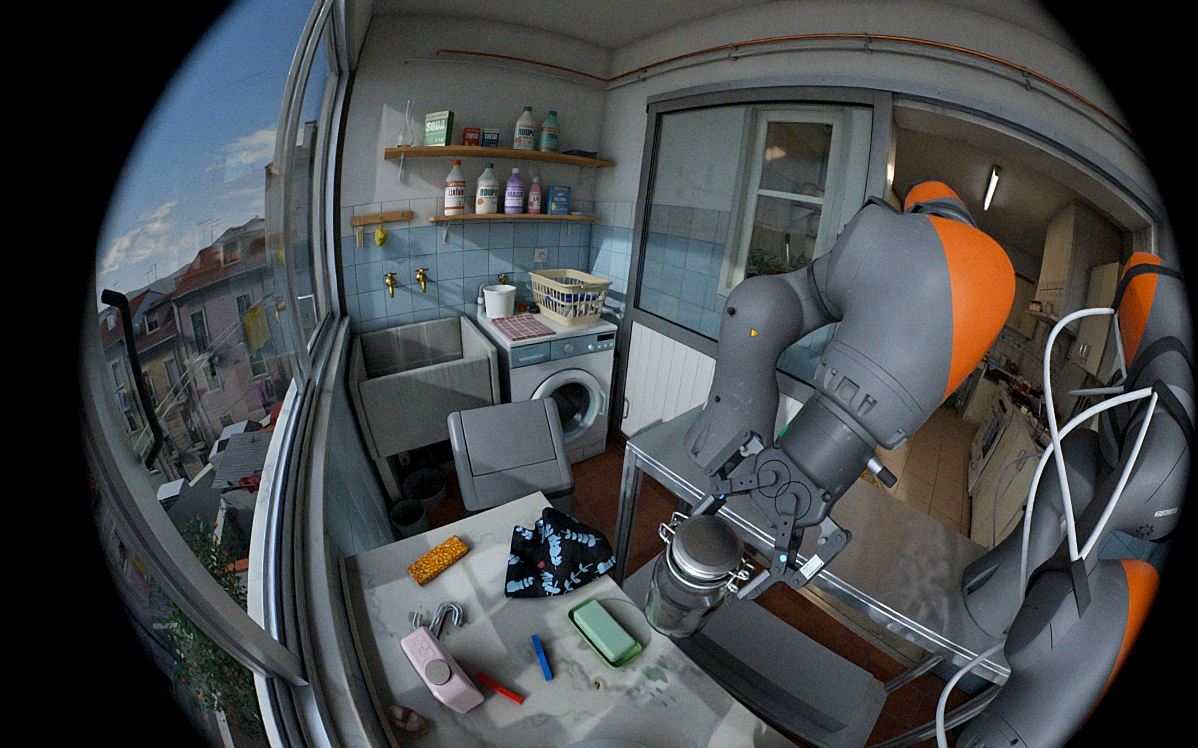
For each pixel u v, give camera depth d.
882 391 0.193
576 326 1.732
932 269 0.164
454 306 1.737
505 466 0.955
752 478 0.276
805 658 0.856
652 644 0.435
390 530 1.160
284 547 0.290
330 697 0.173
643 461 0.840
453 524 0.582
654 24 1.148
